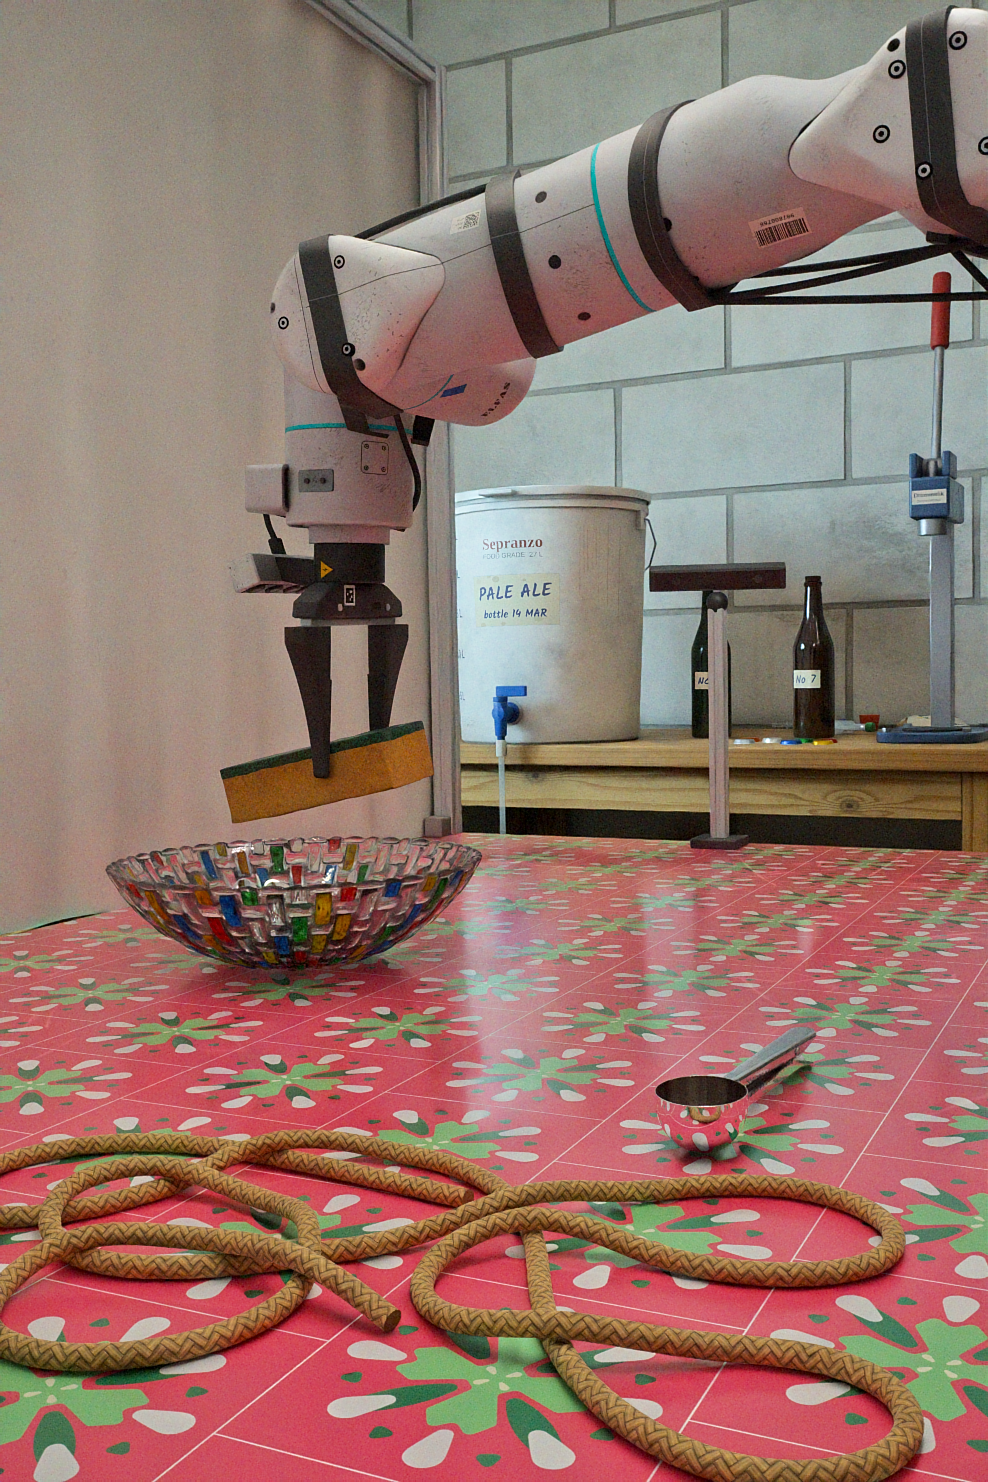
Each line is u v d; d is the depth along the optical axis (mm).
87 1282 545
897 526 2567
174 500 1503
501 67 2859
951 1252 558
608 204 821
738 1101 661
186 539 1519
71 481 1360
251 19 1624
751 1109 742
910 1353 477
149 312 1467
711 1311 511
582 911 1351
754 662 2700
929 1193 620
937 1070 806
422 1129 719
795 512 2648
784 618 2669
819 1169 652
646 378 2766
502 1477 409
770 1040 877
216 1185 622
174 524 1504
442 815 2005
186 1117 746
